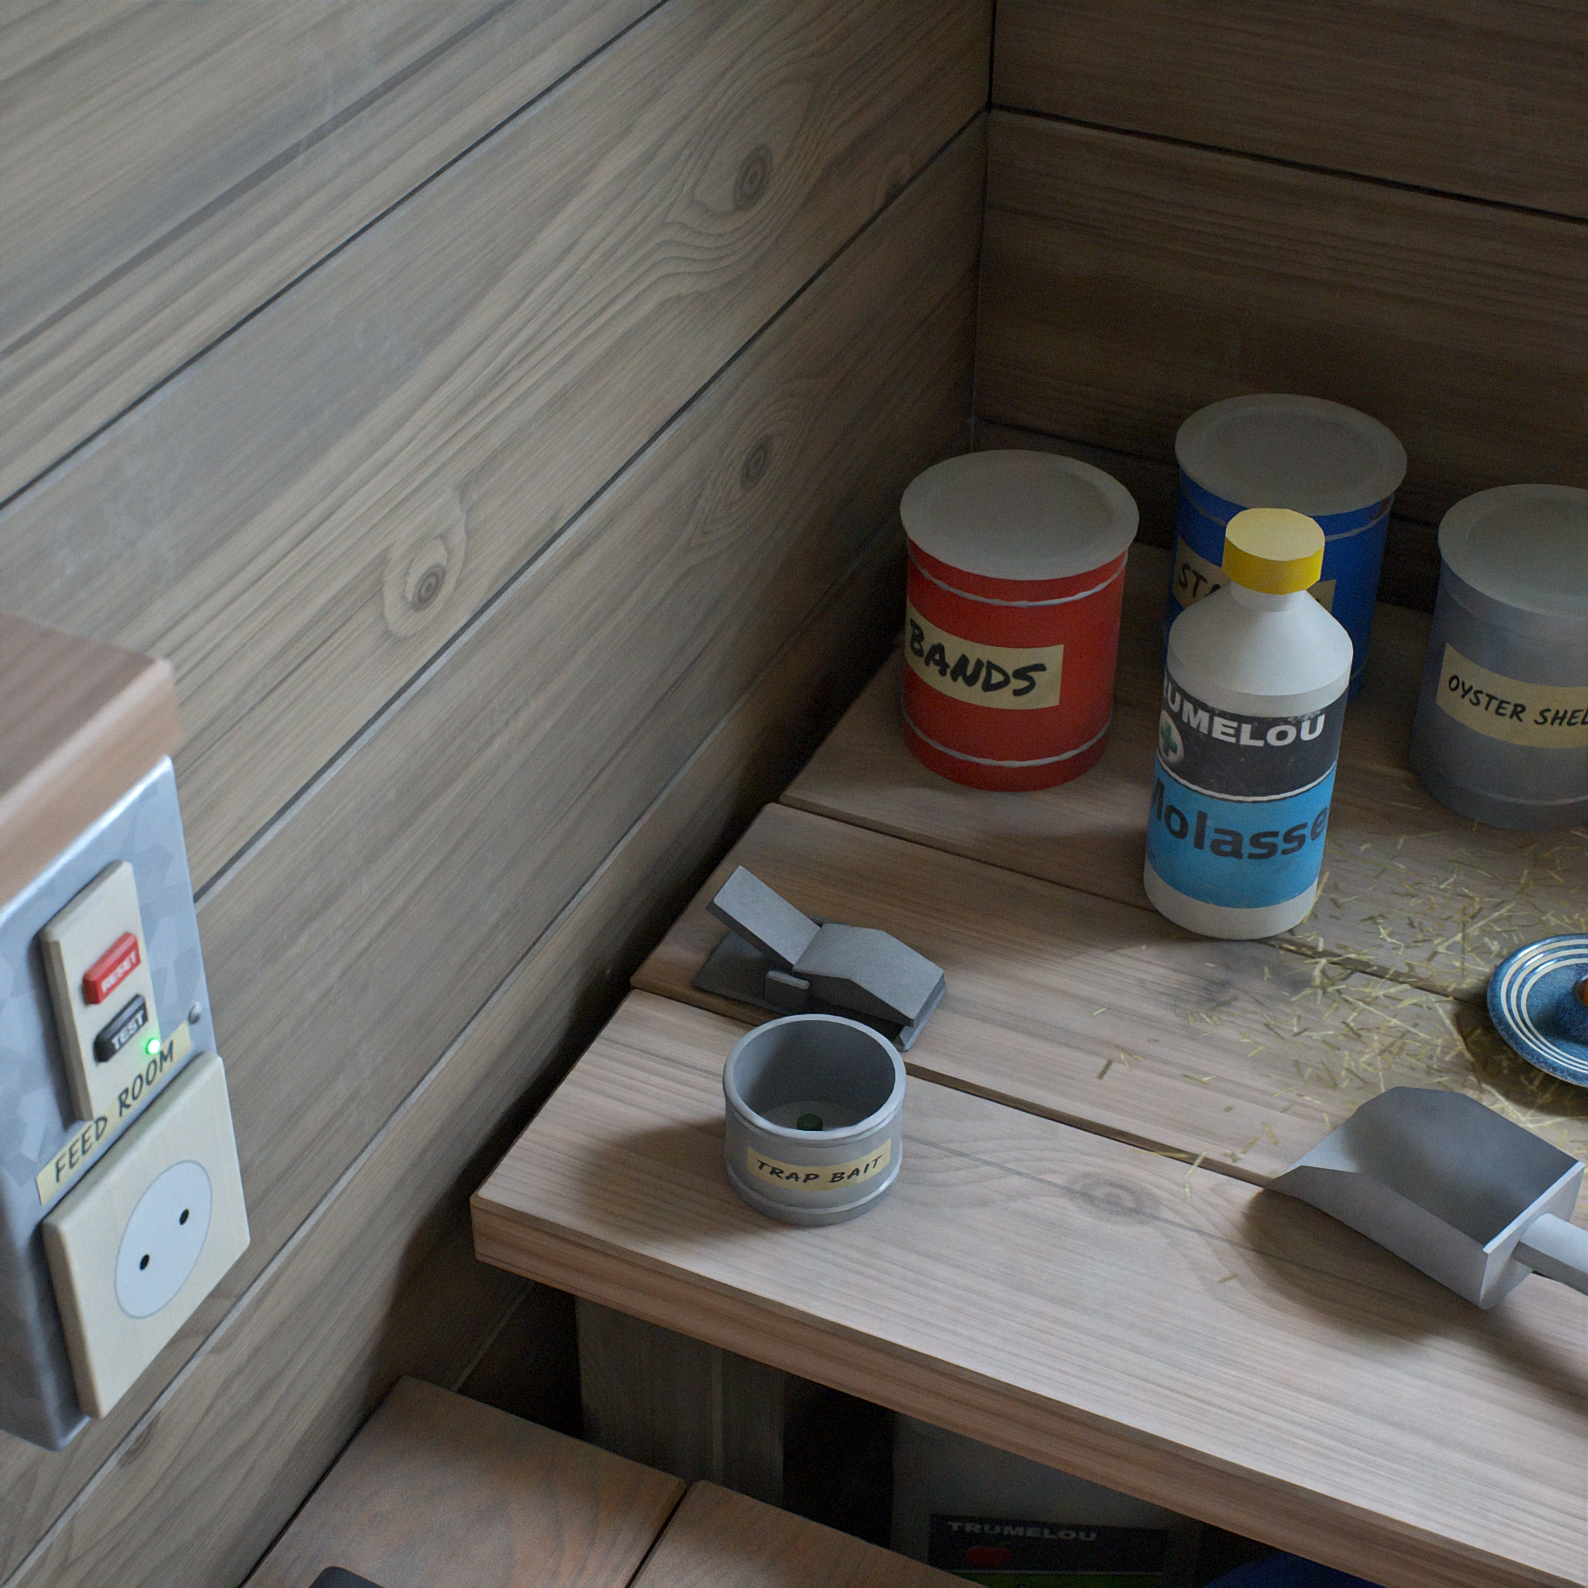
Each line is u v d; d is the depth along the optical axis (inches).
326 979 41.10
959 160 56.75
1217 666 48.03
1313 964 50.45
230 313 34.27
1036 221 58.52
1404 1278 44.51
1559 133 52.82
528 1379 52.60
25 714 19.90
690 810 52.60
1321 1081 48.12
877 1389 43.97
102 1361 33.60
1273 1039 48.95
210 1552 42.51
